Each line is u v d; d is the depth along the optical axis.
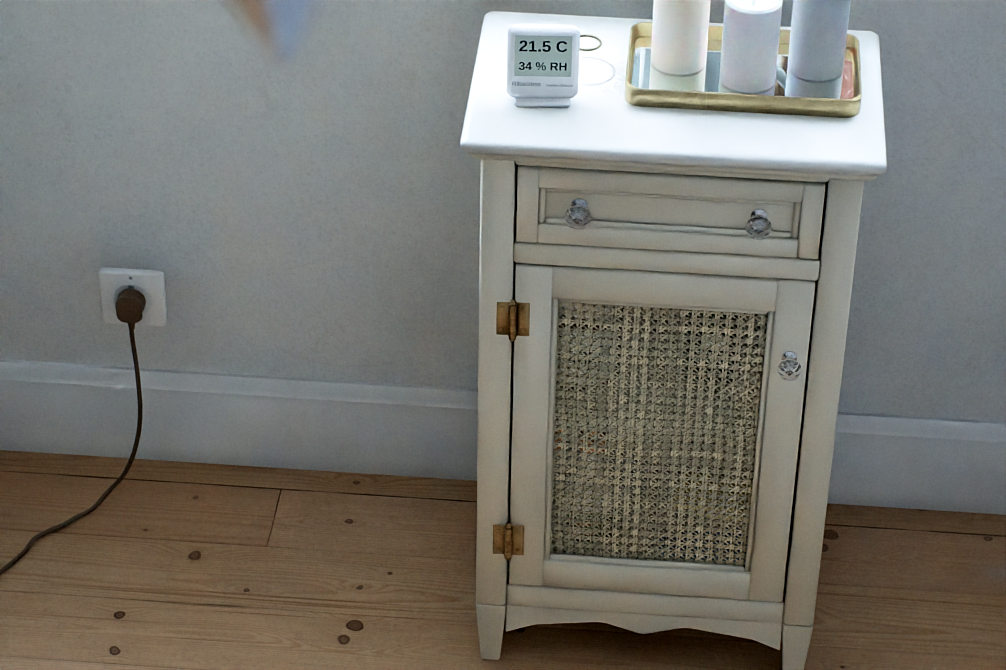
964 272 3.221
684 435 2.957
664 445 2.967
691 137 2.727
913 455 3.373
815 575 3.046
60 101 3.190
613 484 3.250
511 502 3.023
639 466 2.990
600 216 2.789
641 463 2.986
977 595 3.287
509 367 2.909
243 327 3.368
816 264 2.793
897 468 3.388
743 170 2.715
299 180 3.227
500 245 2.811
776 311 2.832
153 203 3.266
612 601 3.100
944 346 3.290
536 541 3.054
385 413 3.408
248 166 3.221
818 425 2.917
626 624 3.122
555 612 3.121
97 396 3.433
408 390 3.395
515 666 3.170
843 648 3.204
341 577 3.300
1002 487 3.391
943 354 3.297
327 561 3.324
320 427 3.431
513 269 2.846
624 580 3.078
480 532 3.052
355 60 3.119
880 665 3.180
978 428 3.348
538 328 2.873
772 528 3.012
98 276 3.257
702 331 2.869
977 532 3.387
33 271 3.345
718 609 3.093
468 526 3.384
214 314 3.360
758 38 2.750
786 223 2.774
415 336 3.353
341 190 3.230
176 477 3.459
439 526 3.384
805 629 3.097
